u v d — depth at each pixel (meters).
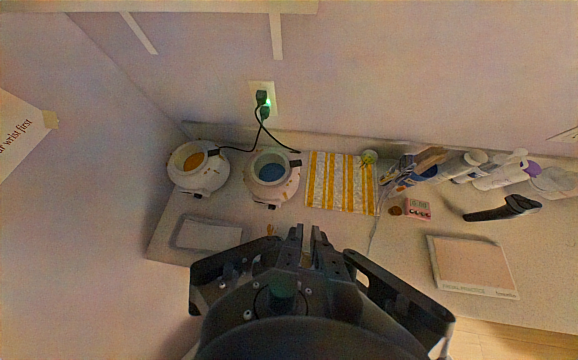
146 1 0.157
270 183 0.449
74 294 0.377
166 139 0.584
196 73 0.397
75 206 0.362
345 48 0.301
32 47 0.278
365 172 0.578
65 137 0.334
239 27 0.294
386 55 0.301
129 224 0.489
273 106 0.456
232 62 0.358
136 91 0.462
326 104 0.428
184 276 0.779
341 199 0.542
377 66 0.322
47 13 0.289
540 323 0.397
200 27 0.303
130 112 0.453
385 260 0.469
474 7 0.227
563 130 0.389
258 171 0.523
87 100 0.360
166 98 0.494
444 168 0.485
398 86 0.353
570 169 0.497
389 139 0.517
